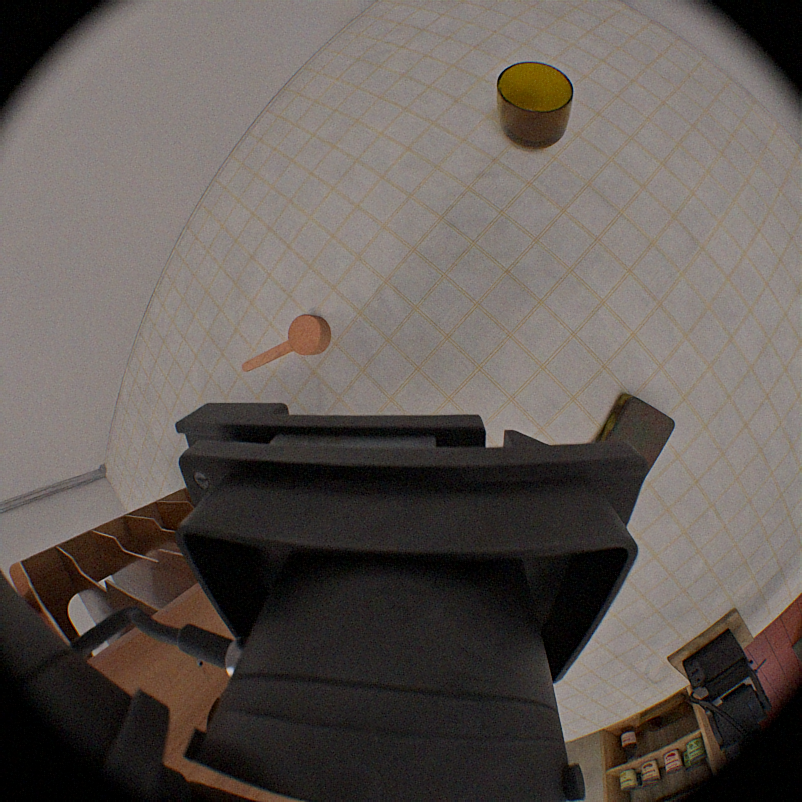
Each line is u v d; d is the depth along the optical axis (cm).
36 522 42.5
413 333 37.1
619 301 29.9
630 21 20.4
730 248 24.2
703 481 28.7
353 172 36.4
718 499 28.1
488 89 29.8
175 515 37.0
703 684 22.5
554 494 5.4
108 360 50.6
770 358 24.1
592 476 5.8
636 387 30.5
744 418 26.2
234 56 27.1
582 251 30.4
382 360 38.6
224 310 45.0
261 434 8.0
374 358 38.8
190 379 49.3
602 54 23.9
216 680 12.6
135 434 58.2
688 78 20.4
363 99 34.4
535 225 31.4
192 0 15.2
